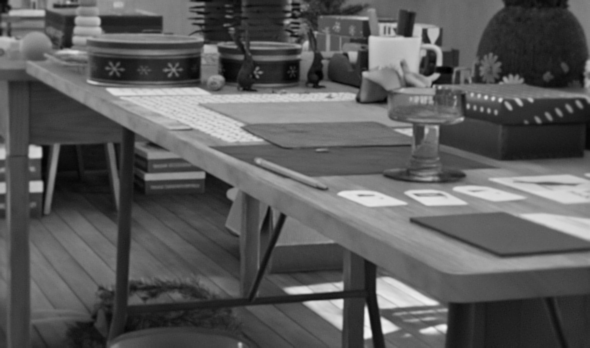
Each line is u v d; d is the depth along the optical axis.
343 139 1.636
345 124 1.748
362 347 3.131
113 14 3.454
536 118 1.513
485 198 1.270
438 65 2.197
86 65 2.390
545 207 1.236
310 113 1.879
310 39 2.275
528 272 0.983
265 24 3.306
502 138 1.505
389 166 1.452
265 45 2.320
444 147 1.606
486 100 1.523
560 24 1.822
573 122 1.538
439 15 6.088
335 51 2.711
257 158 1.441
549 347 2.757
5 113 2.798
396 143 1.612
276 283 4.021
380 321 2.713
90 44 2.231
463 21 5.874
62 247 4.435
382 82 1.990
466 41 5.854
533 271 0.985
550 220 1.169
